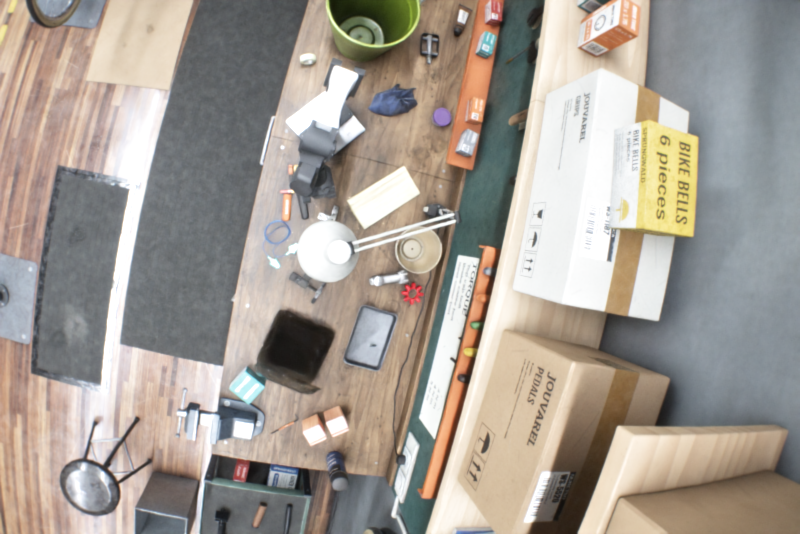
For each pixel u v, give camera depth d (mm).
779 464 372
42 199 2087
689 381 545
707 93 590
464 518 722
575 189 578
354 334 1597
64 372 2170
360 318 1597
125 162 2182
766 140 475
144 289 2250
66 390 2180
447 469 721
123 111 2156
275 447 1566
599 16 645
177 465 2349
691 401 532
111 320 2218
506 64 1370
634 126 517
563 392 518
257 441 1550
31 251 2090
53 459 2174
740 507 275
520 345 644
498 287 702
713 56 578
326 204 1545
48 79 2034
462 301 1357
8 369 2088
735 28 530
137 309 2248
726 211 536
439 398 1358
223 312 2352
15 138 2017
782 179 446
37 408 2141
